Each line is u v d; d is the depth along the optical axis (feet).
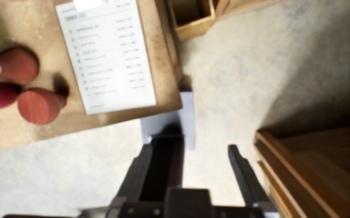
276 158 3.645
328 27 3.781
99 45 1.453
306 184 2.573
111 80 1.511
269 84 4.190
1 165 5.730
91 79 1.530
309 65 3.995
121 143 5.026
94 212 5.736
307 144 3.811
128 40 1.416
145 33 1.403
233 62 4.169
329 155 3.337
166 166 2.783
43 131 1.730
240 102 4.367
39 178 5.672
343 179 2.780
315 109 4.201
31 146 5.415
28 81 1.523
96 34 1.435
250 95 4.300
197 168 4.930
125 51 1.440
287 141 4.101
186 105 3.720
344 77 3.969
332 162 3.185
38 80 1.608
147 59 1.440
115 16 1.385
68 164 5.411
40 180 5.687
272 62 4.070
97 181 5.433
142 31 1.393
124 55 1.448
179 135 3.871
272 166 3.455
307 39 3.879
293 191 2.804
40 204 5.929
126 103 1.544
